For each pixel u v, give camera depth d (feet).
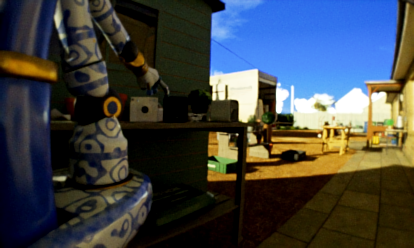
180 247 4.186
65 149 3.248
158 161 4.659
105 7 1.508
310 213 5.790
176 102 3.143
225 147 12.747
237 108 4.263
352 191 7.398
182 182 5.180
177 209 3.366
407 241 3.411
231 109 4.200
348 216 5.316
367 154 15.963
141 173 1.728
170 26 4.732
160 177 4.706
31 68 0.635
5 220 0.545
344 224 4.879
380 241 3.744
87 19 1.180
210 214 3.820
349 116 55.726
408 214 4.689
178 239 4.510
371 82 19.427
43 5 0.691
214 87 37.289
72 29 1.110
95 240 0.799
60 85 3.150
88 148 1.222
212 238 4.606
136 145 4.260
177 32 4.886
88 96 1.246
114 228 0.935
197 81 5.424
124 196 1.184
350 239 4.105
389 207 5.456
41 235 0.673
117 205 1.060
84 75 1.183
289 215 5.771
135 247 2.608
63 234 0.704
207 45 5.636
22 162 0.628
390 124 29.567
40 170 0.712
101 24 1.615
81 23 1.140
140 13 6.842
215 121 4.350
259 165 12.561
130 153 4.166
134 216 1.130
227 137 12.637
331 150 18.750
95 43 1.252
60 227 0.734
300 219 5.447
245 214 5.934
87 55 1.181
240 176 4.296
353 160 13.615
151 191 1.510
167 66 4.738
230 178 9.730
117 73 3.895
